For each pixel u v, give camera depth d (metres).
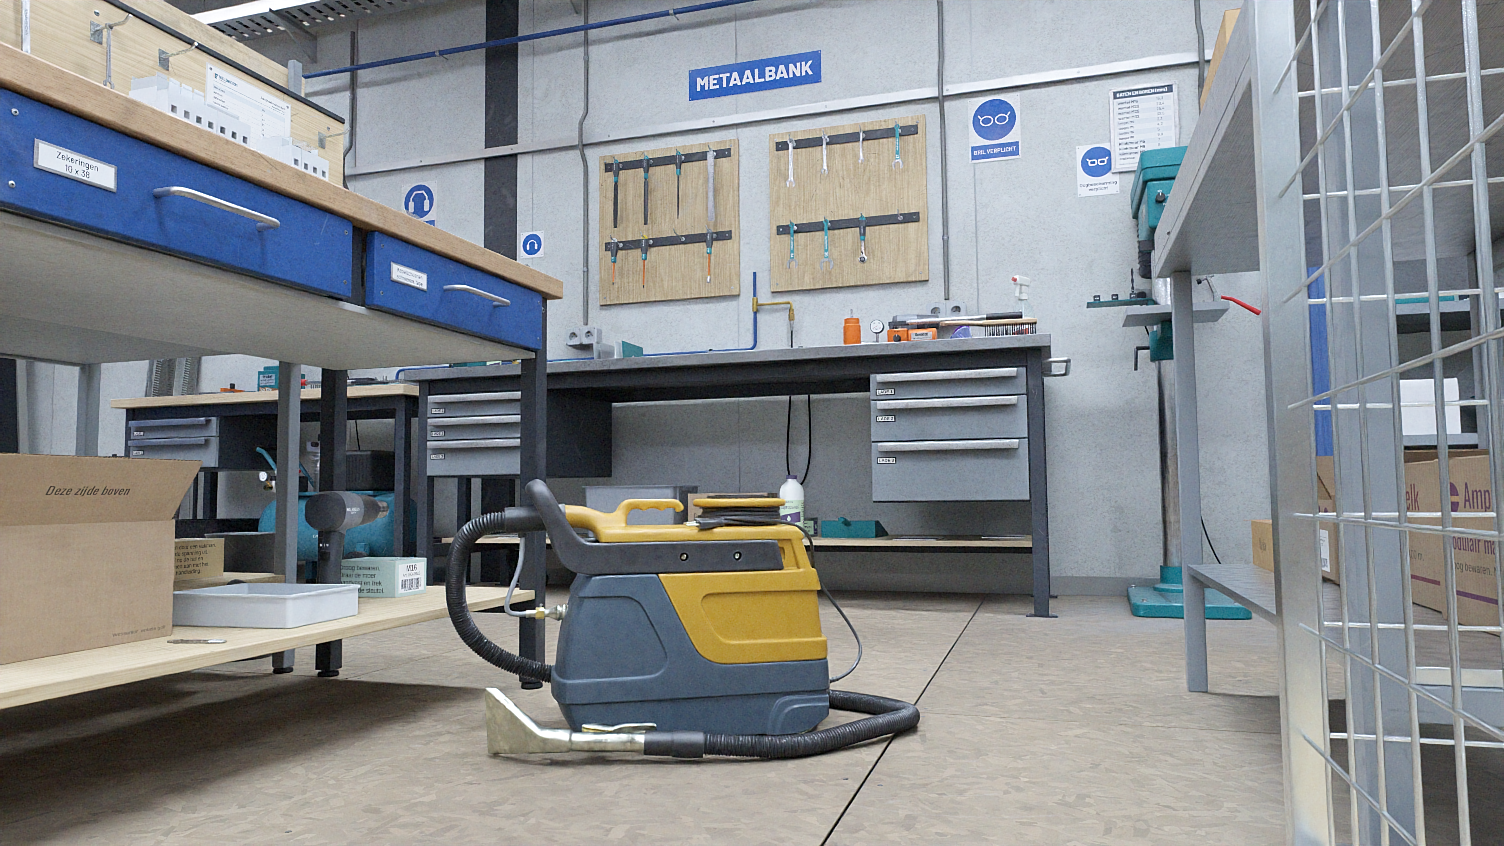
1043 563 2.930
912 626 2.757
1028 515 3.618
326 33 4.787
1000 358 3.015
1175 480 3.222
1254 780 1.267
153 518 1.303
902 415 3.080
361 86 4.700
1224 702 1.733
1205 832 1.077
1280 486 0.713
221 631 1.366
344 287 1.400
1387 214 0.494
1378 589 0.772
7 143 0.951
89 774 1.349
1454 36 0.910
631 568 1.459
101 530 1.230
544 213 4.341
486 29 4.493
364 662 2.246
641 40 4.244
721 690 1.475
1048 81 3.676
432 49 4.584
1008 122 3.727
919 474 3.052
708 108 4.125
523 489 1.942
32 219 0.993
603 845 1.055
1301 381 0.713
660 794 1.233
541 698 1.826
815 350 3.140
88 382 2.344
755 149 4.047
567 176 4.316
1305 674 0.701
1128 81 3.604
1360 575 0.777
